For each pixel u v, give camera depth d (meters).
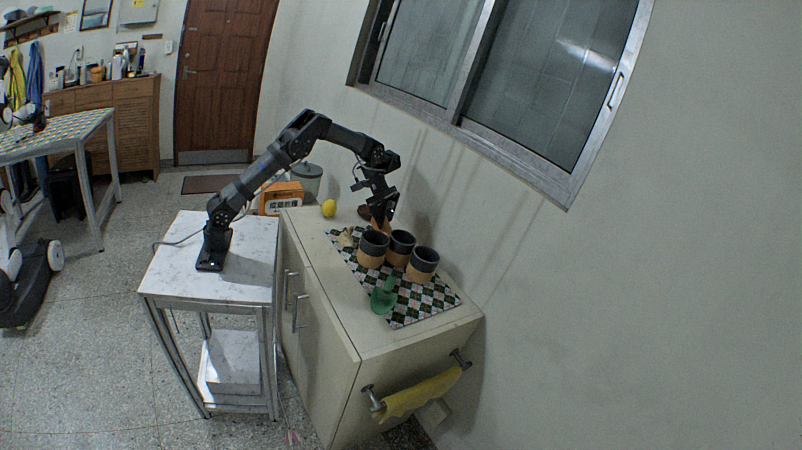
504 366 0.773
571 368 0.602
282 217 0.929
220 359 0.948
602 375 0.534
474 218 0.821
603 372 0.532
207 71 2.050
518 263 0.716
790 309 0.179
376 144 0.830
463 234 0.862
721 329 0.312
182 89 2.009
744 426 0.207
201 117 2.296
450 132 0.916
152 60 1.649
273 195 1.175
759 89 0.183
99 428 0.616
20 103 0.771
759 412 0.187
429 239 0.989
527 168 0.711
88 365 0.781
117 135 1.608
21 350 0.535
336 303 0.691
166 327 0.612
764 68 0.155
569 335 0.607
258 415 1.037
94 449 0.534
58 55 0.905
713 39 0.229
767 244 0.230
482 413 0.851
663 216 0.414
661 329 0.424
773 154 0.194
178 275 0.584
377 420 0.971
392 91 1.158
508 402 0.764
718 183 0.308
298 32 2.067
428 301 0.789
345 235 0.879
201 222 0.764
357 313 0.685
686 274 0.381
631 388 0.471
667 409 0.391
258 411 0.953
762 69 0.161
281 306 1.107
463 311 0.802
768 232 0.227
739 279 0.284
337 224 0.973
